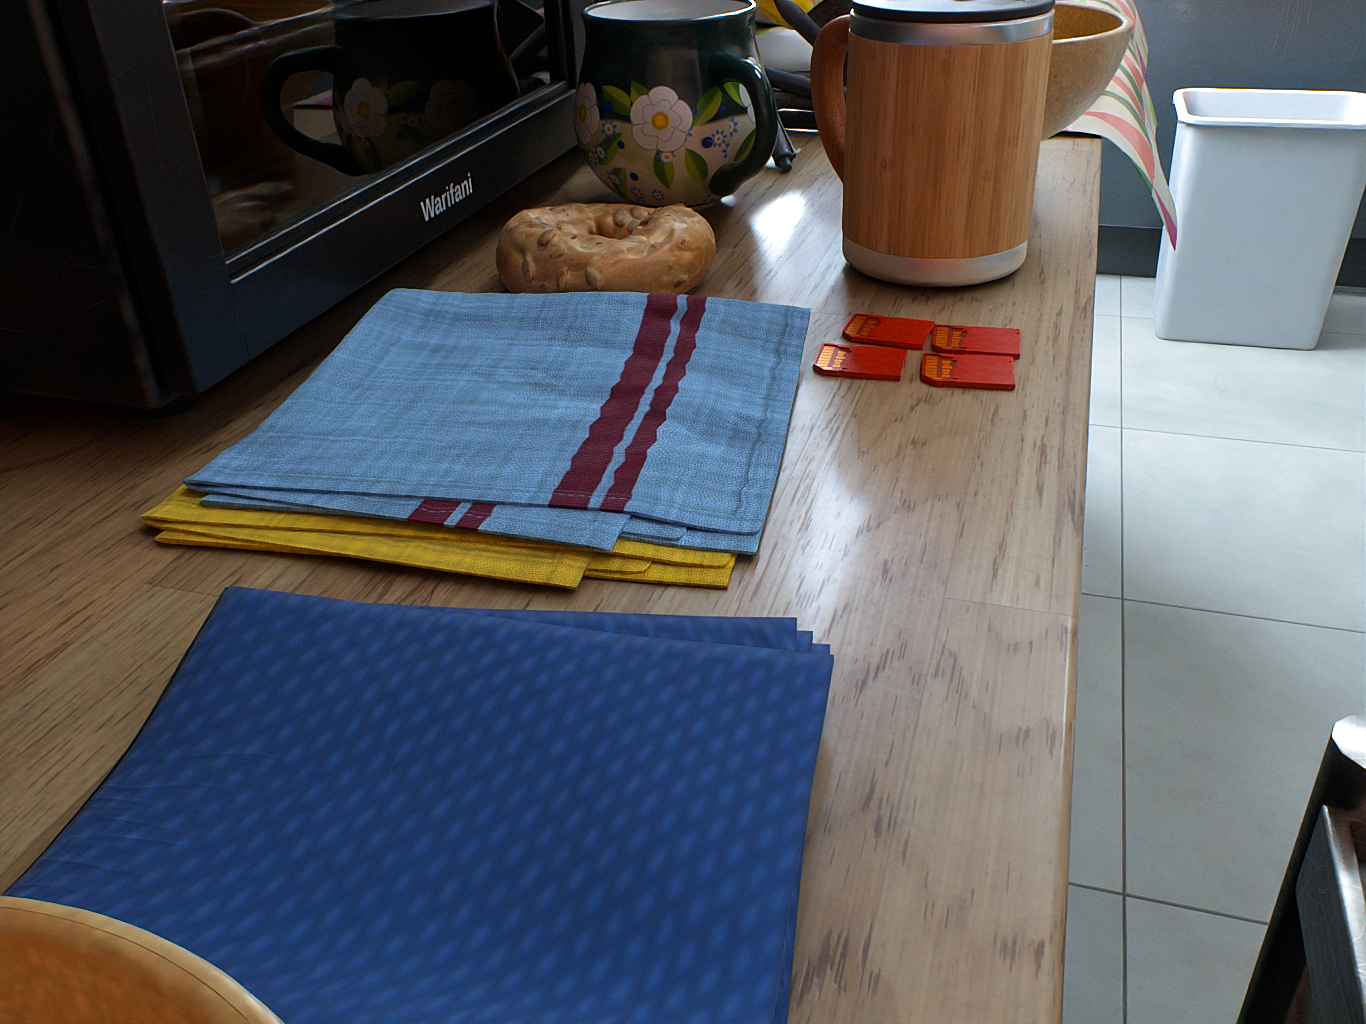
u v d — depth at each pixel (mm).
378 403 392
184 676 268
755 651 267
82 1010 119
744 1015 183
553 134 602
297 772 242
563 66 614
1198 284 2581
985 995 202
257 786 239
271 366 446
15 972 119
